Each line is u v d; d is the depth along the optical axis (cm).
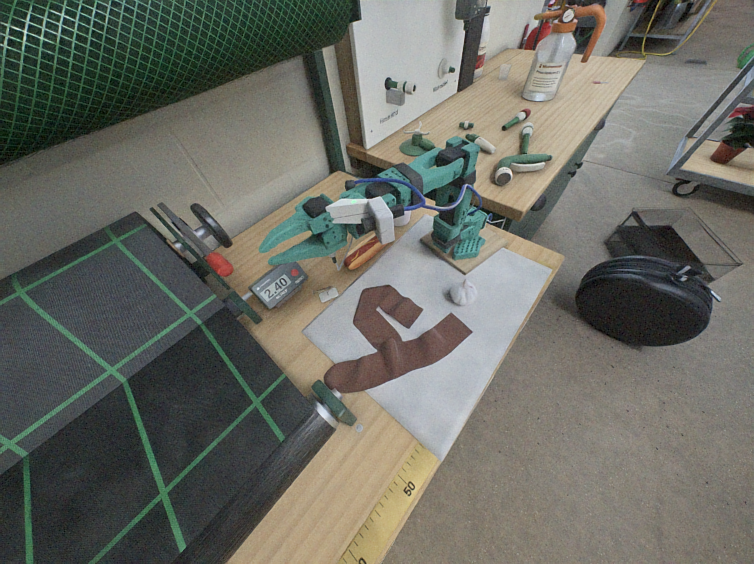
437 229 51.1
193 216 66.5
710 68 310.9
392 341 44.5
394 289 53.7
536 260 56.1
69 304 36.9
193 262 72.4
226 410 33.6
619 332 122.9
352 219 28.6
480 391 41.3
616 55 362.2
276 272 50.1
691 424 104.9
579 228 174.5
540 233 175.0
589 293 120.6
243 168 69.8
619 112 265.8
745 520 87.8
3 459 32.9
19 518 29.2
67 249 39.5
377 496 34.7
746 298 134.7
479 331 47.3
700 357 119.7
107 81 30.3
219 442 31.3
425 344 45.3
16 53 25.4
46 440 34.6
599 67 114.2
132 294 40.1
